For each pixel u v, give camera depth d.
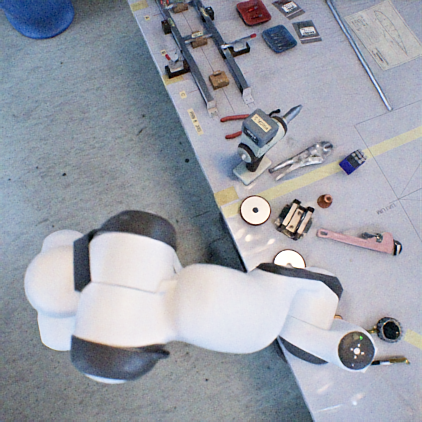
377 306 0.860
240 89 1.051
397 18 1.156
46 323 0.554
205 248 1.654
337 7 1.175
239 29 1.134
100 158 1.798
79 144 1.823
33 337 1.518
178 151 1.814
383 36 1.134
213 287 0.333
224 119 1.010
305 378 0.808
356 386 0.801
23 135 1.841
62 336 0.554
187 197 1.735
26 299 1.571
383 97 1.043
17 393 1.449
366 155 0.992
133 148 1.817
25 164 1.786
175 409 1.436
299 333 0.552
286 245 0.908
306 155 0.971
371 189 0.959
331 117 1.030
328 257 0.899
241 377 1.480
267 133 0.677
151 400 1.446
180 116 1.027
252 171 0.945
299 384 0.805
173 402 1.445
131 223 0.363
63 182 1.755
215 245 1.659
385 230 0.922
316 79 1.073
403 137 1.013
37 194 1.734
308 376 0.809
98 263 0.348
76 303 0.374
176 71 1.049
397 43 1.124
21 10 1.867
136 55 2.009
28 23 1.961
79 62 1.996
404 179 0.970
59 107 1.896
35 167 1.781
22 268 1.616
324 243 0.910
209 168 0.975
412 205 0.945
